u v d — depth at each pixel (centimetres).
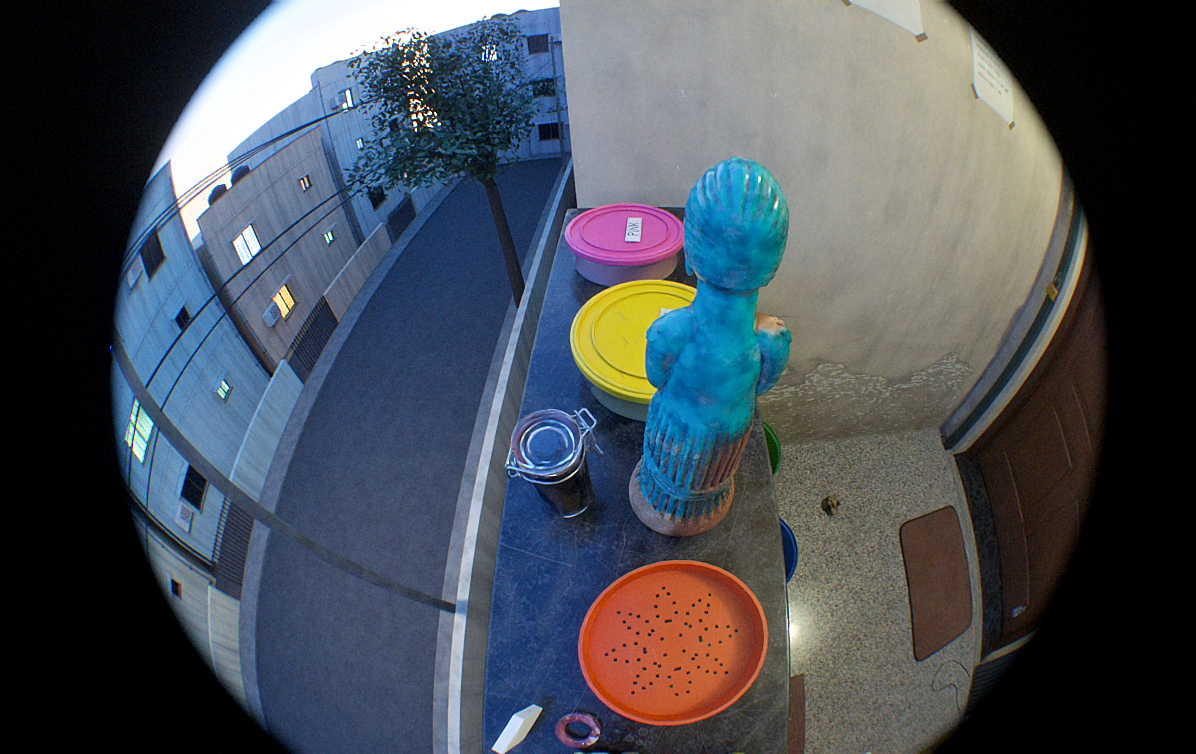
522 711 17.8
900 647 73.5
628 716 18.9
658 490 27.9
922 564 91.9
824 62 40.9
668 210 67.1
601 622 25.9
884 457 124.9
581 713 20.3
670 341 18.0
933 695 50.8
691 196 14.2
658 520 29.8
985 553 83.6
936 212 58.1
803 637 86.9
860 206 62.4
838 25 33.7
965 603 73.1
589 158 61.3
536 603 27.1
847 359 97.6
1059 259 43.8
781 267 76.8
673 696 21.2
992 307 74.5
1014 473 84.0
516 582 28.3
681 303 42.2
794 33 37.9
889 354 95.0
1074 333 46.0
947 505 104.8
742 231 12.8
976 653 52.9
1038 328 61.6
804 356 97.6
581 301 50.7
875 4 26.0
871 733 51.7
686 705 20.5
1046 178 31.2
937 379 102.9
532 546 30.5
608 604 26.9
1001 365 88.3
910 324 85.2
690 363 18.4
